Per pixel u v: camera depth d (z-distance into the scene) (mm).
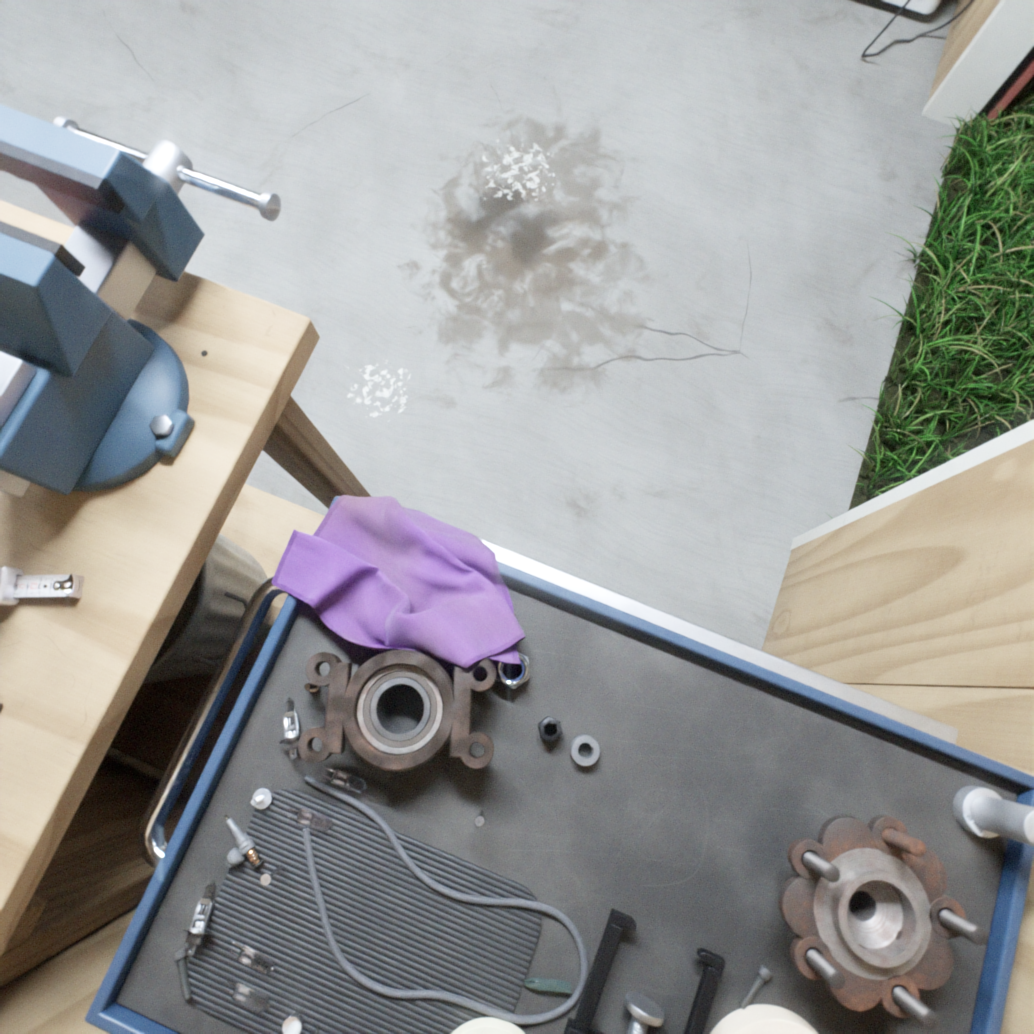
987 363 1586
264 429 603
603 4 1840
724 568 1468
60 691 529
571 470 1519
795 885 501
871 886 512
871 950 492
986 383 1526
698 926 543
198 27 1809
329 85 1767
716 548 1479
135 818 1038
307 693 584
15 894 502
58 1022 582
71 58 1781
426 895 544
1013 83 1639
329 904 541
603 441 1536
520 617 601
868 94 1775
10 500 565
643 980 534
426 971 531
